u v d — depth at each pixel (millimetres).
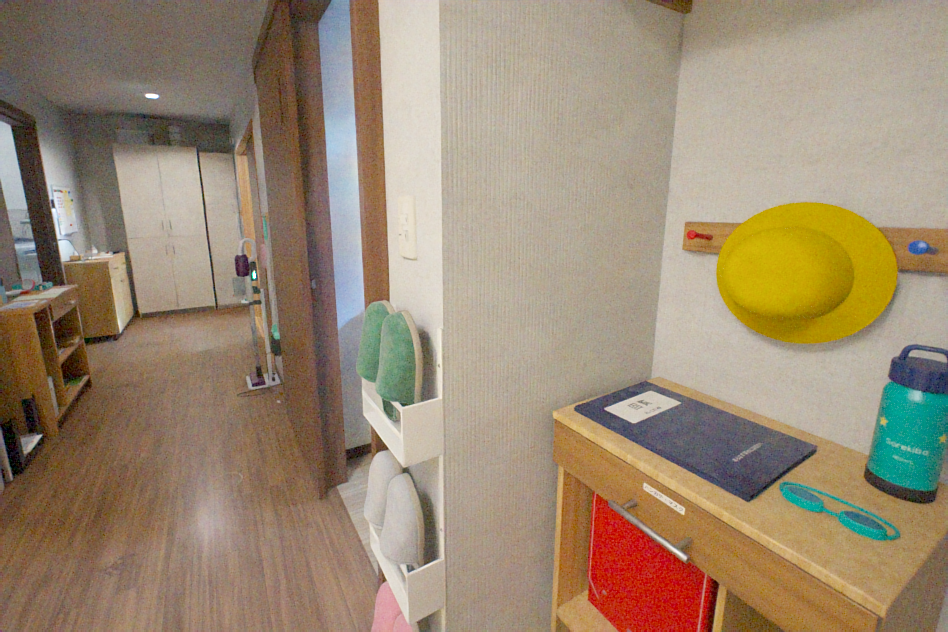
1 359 2250
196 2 2219
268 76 1868
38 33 2594
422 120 718
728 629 673
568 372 911
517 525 913
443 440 772
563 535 933
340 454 1953
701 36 877
